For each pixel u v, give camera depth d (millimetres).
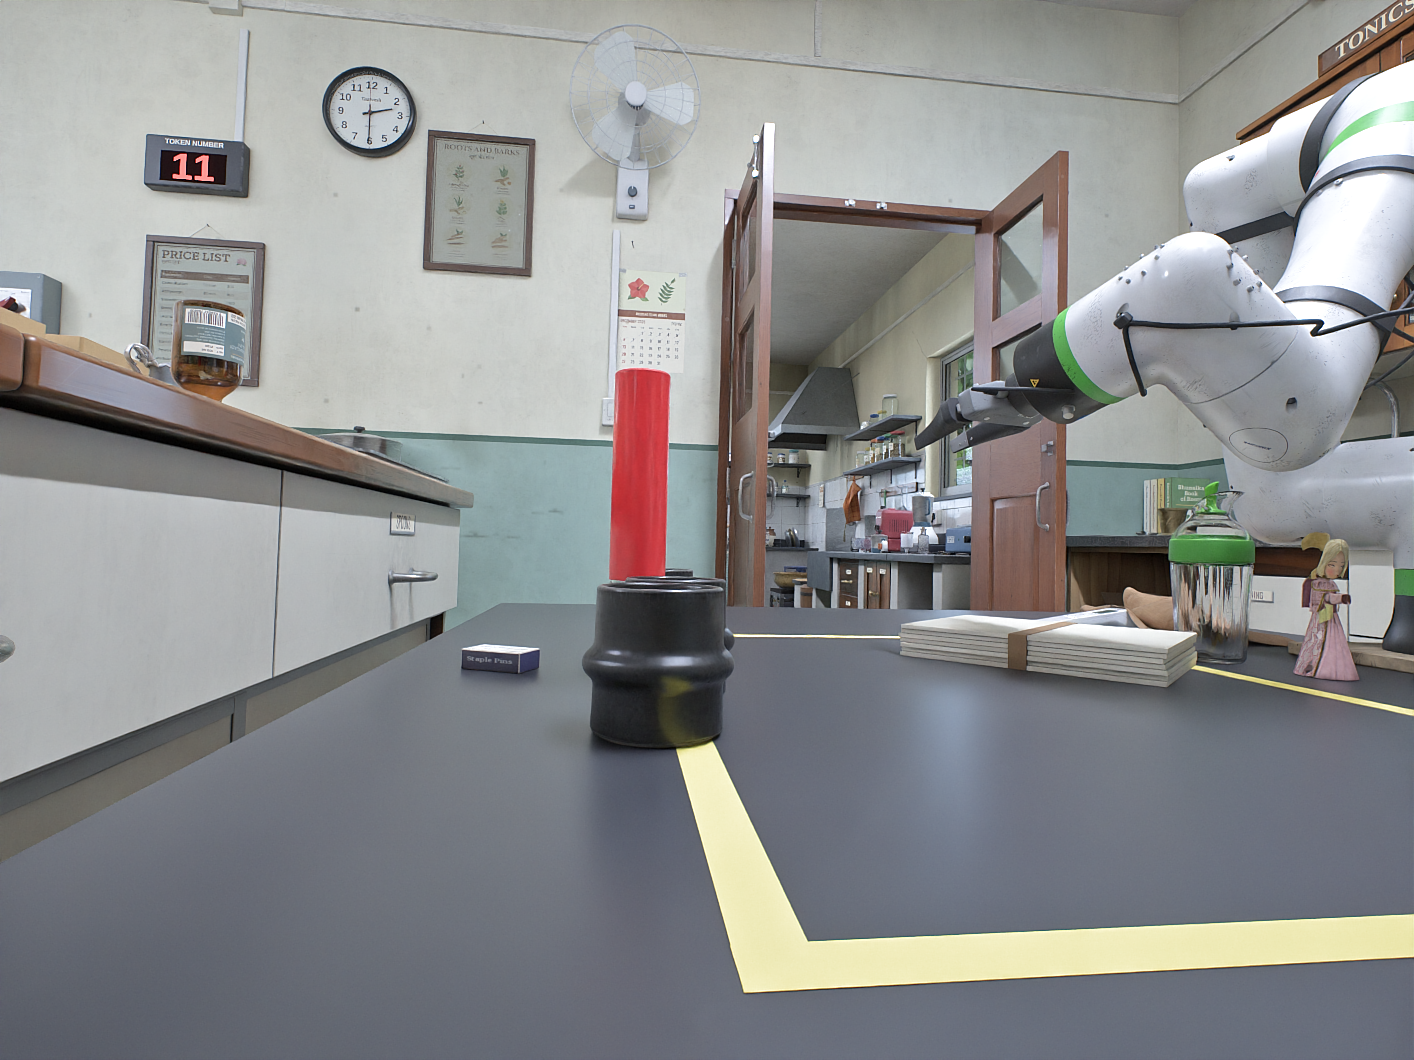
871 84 2744
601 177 2615
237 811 309
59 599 391
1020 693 618
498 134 2570
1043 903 246
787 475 8450
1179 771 402
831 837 297
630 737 419
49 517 382
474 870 259
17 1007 178
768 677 663
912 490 5338
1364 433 2132
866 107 2739
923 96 2767
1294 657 898
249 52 2489
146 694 466
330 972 196
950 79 2770
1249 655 906
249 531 591
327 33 2521
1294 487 939
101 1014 177
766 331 2159
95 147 2422
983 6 2807
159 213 2439
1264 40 2509
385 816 307
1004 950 215
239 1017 177
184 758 560
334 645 778
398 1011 181
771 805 333
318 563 730
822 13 2731
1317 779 394
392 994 187
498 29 2576
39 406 373
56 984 188
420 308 2527
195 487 513
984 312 2726
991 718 521
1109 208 2841
